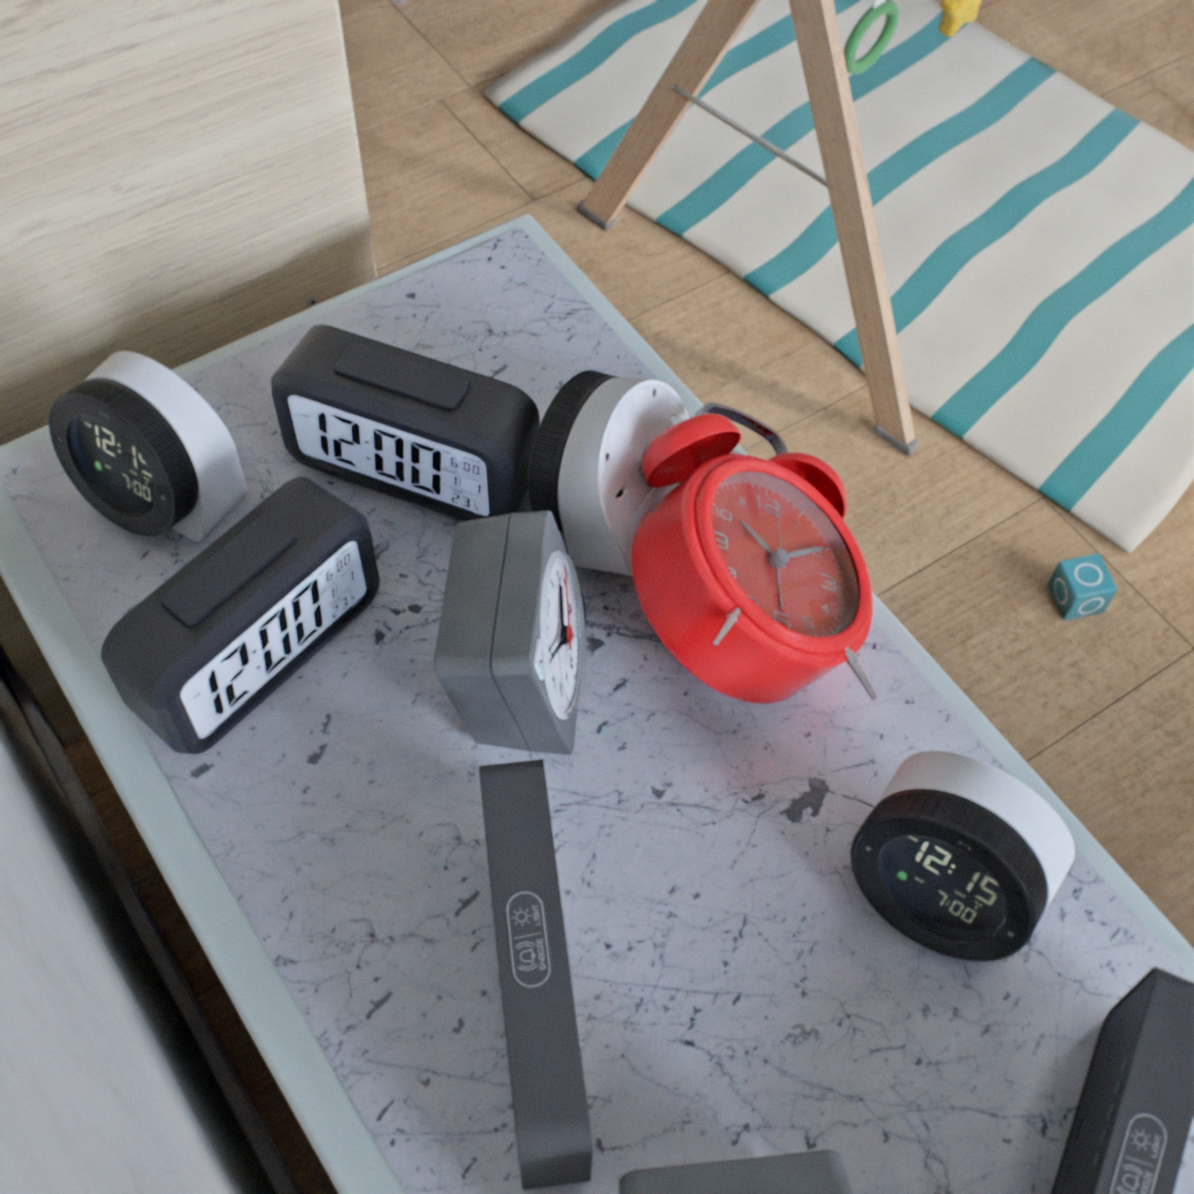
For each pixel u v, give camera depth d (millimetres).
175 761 709
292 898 673
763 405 1410
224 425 821
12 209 803
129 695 679
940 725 729
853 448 1385
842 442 1388
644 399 732
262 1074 1061
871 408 1411
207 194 873
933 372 1423
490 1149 616
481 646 654
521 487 766
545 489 731
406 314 869
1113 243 1521
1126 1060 577
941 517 1344
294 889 676
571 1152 552
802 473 770
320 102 871
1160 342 1451
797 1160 543
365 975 655
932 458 1380
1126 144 1605
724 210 1535
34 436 815
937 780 627
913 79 1655
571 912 673
